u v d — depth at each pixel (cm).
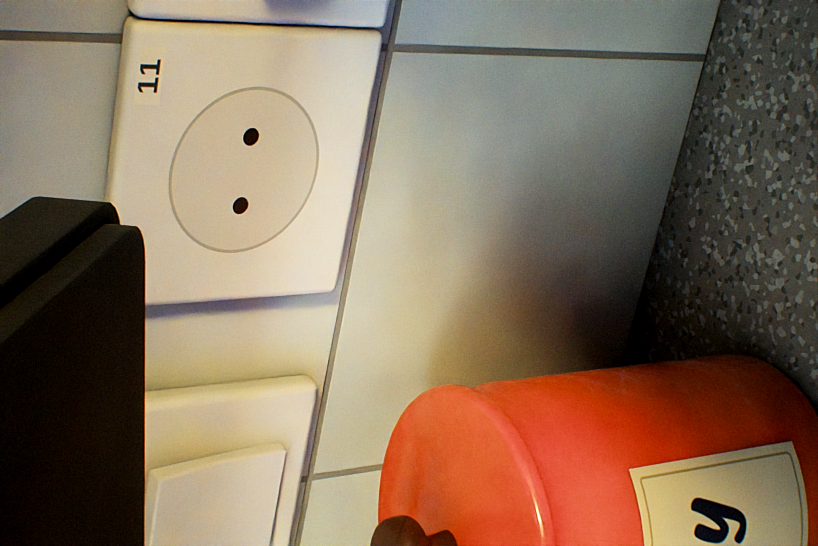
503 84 48.8
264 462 48.5
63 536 8.5
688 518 44.7
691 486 45.1
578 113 51.2
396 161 47.9
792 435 48.2
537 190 51.7
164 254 43.6
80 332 8.5
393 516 44.5
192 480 46.9
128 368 9.6
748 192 51.8
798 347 50.2
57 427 8.2
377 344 50.8
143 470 10.2
